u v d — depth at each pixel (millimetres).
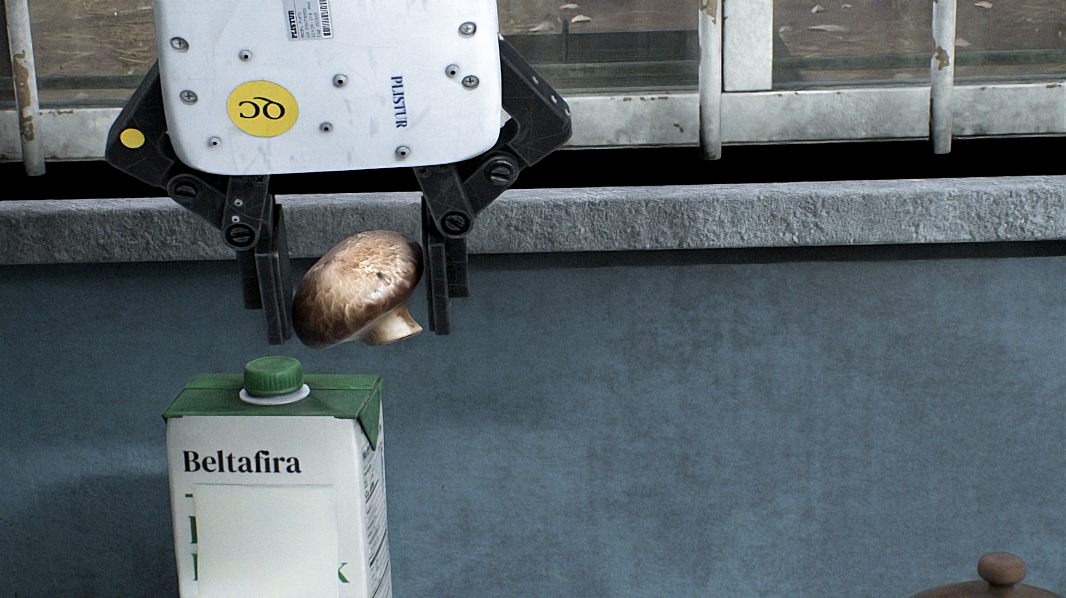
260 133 600
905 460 1117
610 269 1089
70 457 1128
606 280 1091
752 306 1093
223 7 571
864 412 1110
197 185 628
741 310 1094
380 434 957
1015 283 1086
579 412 1114
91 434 1124
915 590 1140
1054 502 1122
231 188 623
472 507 1131
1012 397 1105
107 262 1095
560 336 1101
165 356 1109
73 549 1144
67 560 1146
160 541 1142
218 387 945
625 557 1138
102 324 1105
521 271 1091
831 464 1119
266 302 649
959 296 1089
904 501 1124
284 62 583
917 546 1132
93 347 1109
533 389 1110
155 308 1102
